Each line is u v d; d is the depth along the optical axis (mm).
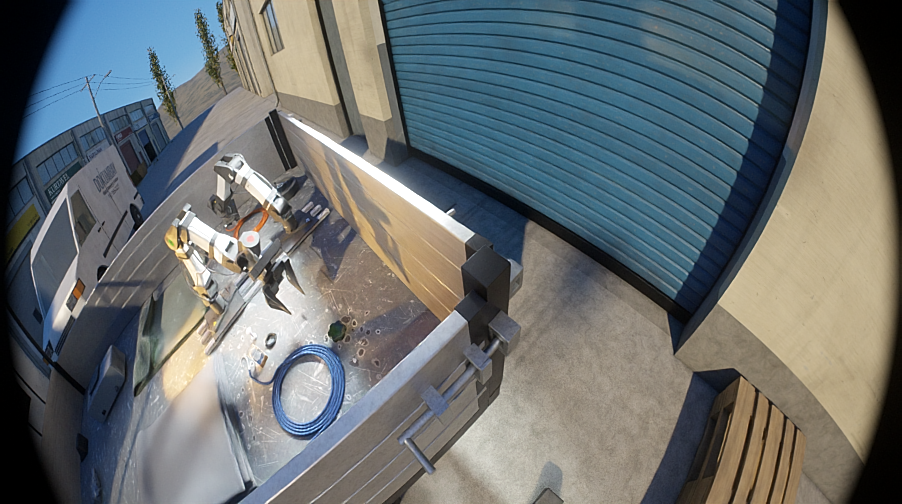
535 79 1437
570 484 1031
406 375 307
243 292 931
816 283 397
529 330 1587
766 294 662
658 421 1098
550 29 1168
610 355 1398
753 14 338
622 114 1150
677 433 1021
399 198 532
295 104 5235
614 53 992
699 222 1060
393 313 803
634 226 1436
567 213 1827
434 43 1835
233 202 1149
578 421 1217
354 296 860
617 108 1162
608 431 1147
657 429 1074
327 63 3021
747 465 570
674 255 1278
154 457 458
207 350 752
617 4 821
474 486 1105
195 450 514
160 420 558
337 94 3360
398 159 2934
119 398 597
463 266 370
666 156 1064
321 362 724
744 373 861
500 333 388
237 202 1389
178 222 534
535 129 1656
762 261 647
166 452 485
